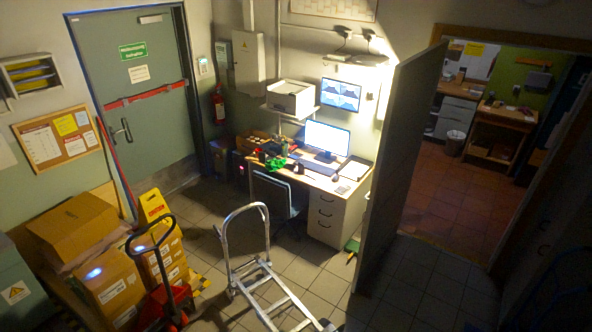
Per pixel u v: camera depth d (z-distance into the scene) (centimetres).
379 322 269.9
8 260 217.8
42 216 265.9
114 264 221.0
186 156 414.8
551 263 205.5
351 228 338.7
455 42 506.6
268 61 345.2
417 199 409.3
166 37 336.7
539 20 208.6
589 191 184.7
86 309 258.2
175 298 262.1
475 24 228.5
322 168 321.7
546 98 426.6
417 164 479.2
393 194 273.1
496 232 362.6
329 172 316.5
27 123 248.0
